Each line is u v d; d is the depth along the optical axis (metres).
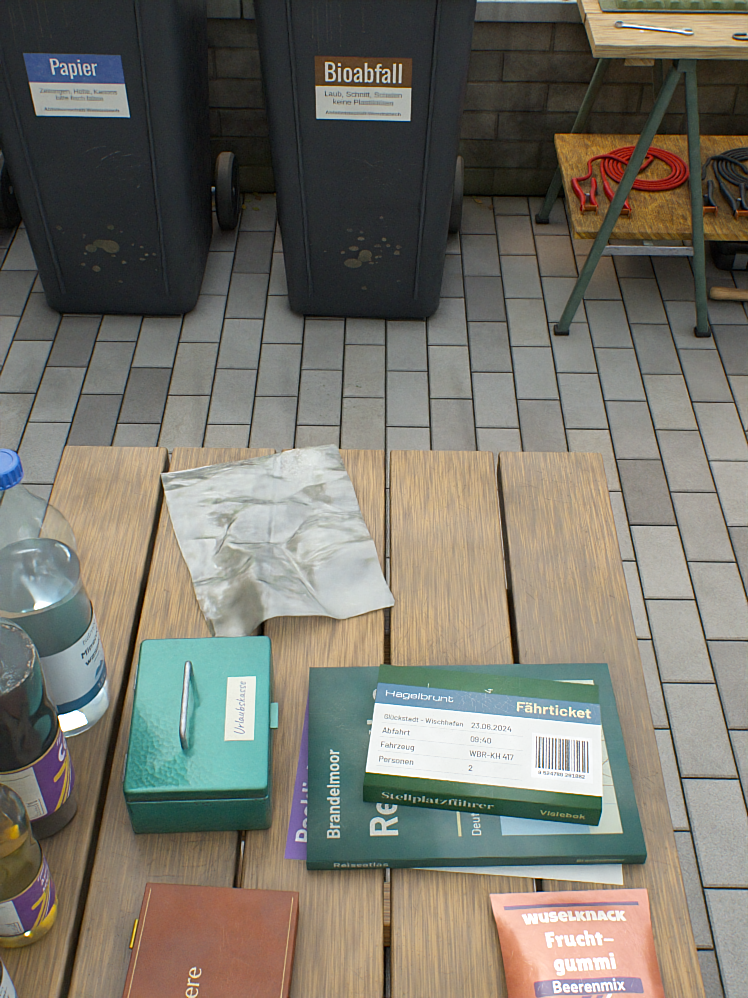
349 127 2.572
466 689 1.138
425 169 2.633
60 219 2.750
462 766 1.076
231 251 3.183
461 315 2.978
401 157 2.620
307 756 1.136
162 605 1.269
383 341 2.900
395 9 2.378
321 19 2.399
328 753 1.119
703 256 2.762
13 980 0.980
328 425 2.680
